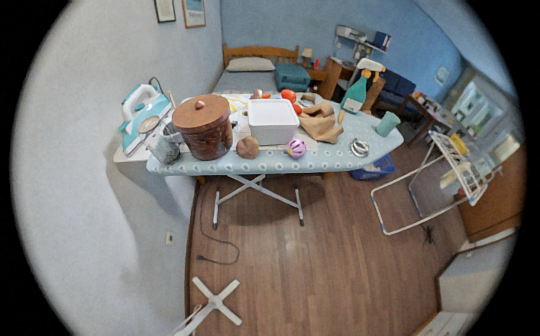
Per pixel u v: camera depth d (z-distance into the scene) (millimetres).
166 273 553
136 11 226
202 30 930
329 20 1398
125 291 254
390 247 943
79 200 186
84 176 213
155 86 378
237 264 873
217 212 1087
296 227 1063
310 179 1333
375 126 468
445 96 2054
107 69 234
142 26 304
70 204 152
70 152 161
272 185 1270
